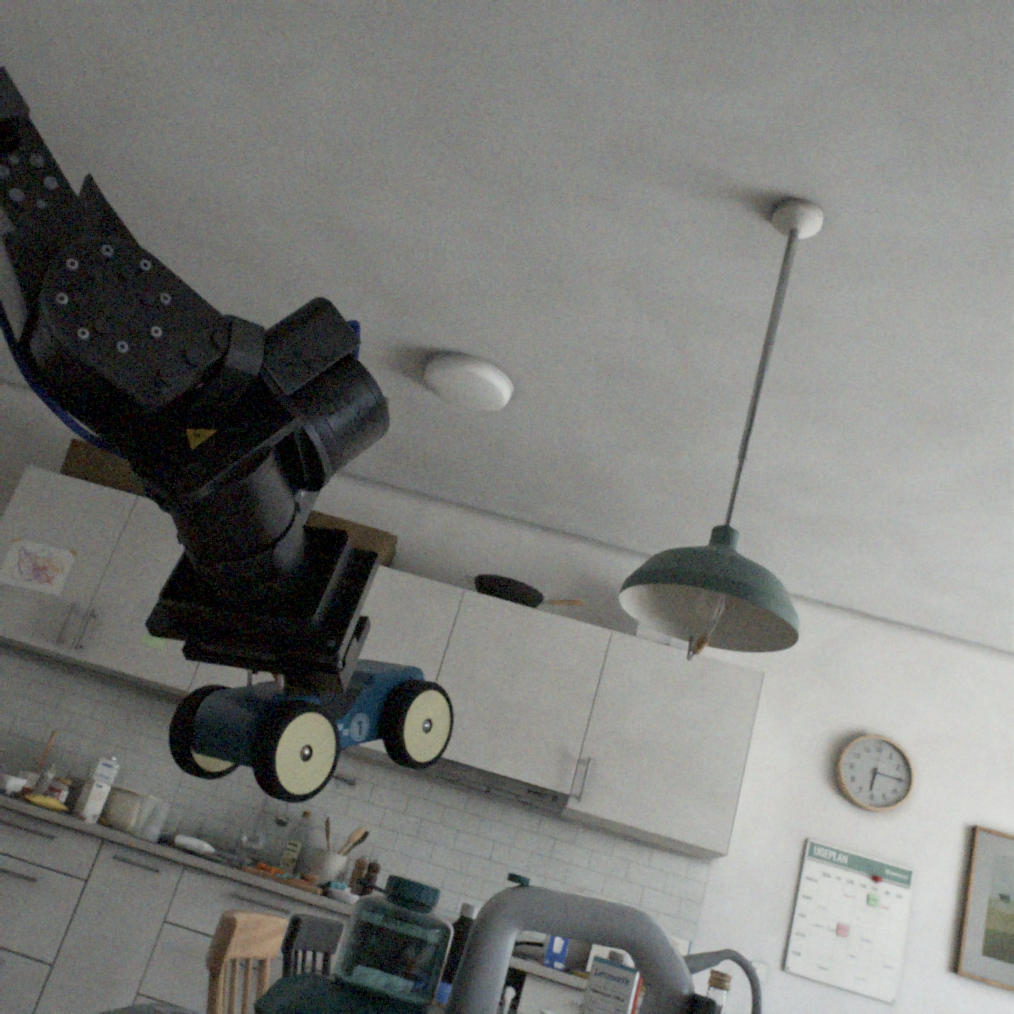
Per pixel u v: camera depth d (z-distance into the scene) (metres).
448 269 2.991
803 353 2.871
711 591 2.052
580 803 3.900
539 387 3.475
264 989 1.703
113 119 2.795
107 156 2.962
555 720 4.008
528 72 2.224
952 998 3.961
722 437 3.430
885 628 4.466
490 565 4.576
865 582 4.175
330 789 4.239
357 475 4.704
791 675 4.398
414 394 3.790
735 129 2.205
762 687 4.381
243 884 3.570
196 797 4.231
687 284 2.737
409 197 2.737
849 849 4.152
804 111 2.109
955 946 4.025
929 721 4.327
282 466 0.493
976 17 1.815
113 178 3.057
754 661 4.420
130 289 0.458
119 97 2.702
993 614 4.104
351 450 0.515
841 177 2.243
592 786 3.921
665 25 2.015
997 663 4.410
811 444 3.307
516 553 4.595
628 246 2.663
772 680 4.391
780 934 4.044
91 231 0.470
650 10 1.994
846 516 3.694
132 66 2.575
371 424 0.517
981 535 3.537
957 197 2.201
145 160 2.927
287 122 2.601
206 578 0.511
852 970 3.986
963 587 3.956
